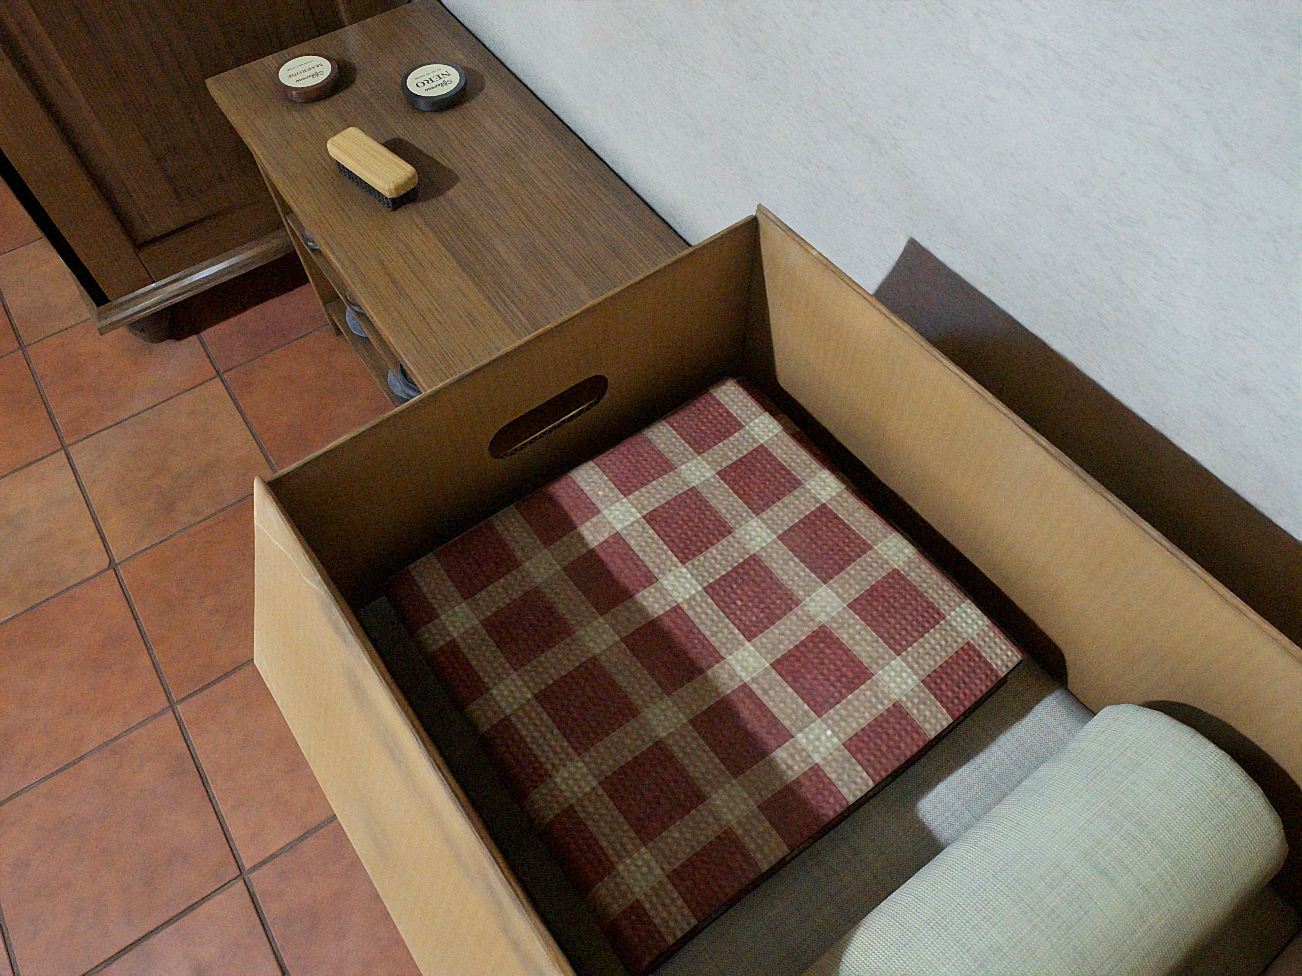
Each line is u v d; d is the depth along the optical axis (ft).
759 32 2.394
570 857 1.619
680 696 1.762
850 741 1.707
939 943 1.375
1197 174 1.595
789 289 2.017
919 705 1.737
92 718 3.946
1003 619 2.005
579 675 1.779
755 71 2.489
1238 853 1.444
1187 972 1.614
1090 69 1.666
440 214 3.386
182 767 3.825
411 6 4.118
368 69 3.873
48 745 3.888
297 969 3.412
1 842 3.681
